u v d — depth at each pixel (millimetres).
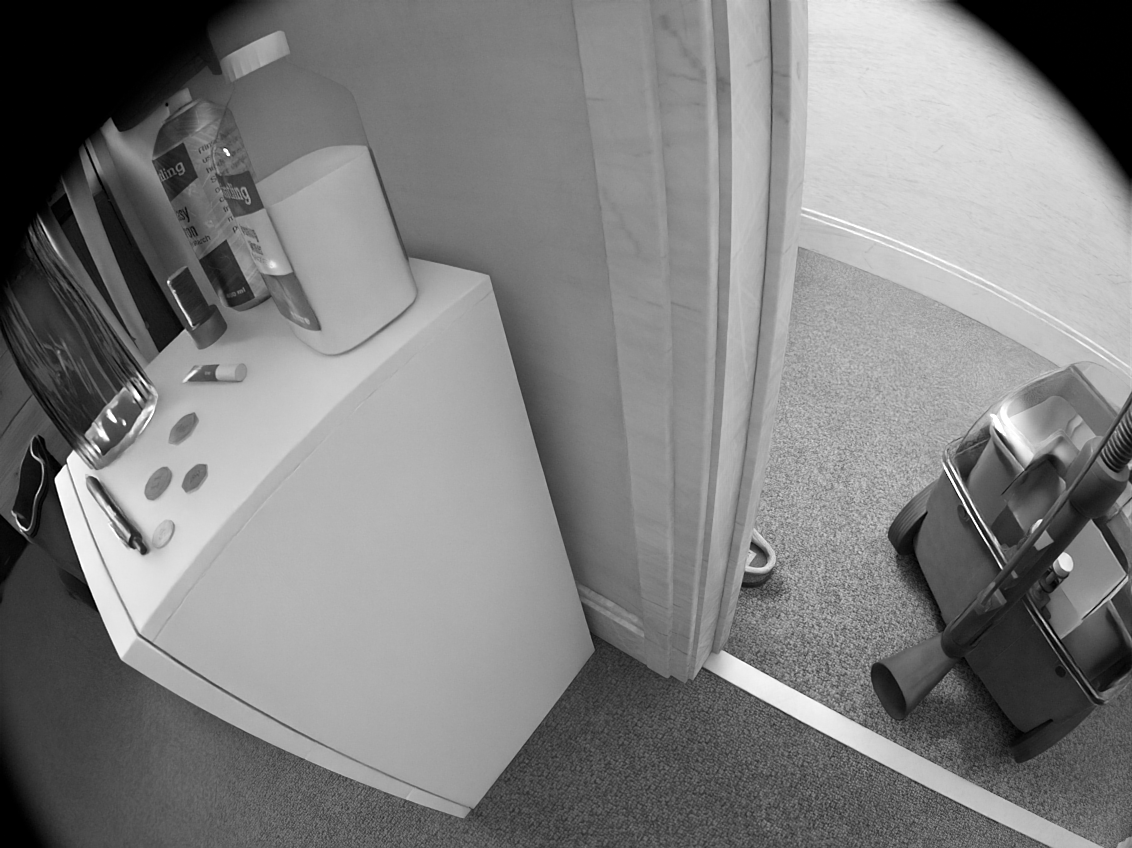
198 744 789
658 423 380
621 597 712
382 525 356
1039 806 589
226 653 279
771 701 757
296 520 292
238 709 303
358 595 363
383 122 307
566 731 771
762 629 819
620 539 591
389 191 368
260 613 293
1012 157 772
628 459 436
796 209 282
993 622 544
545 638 660
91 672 881
